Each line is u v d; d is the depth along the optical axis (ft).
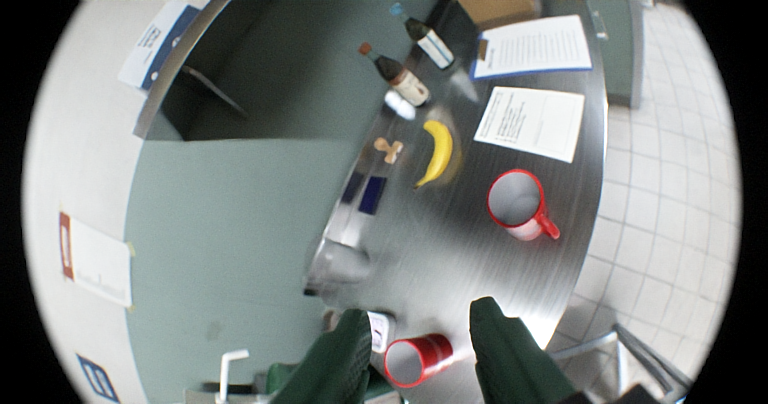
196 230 1.415
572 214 0.850
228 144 1.461
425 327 1.238
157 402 0.980
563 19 1.013
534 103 1.151
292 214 1.936
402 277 1.510
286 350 2.159
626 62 1.535
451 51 1.935
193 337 1.440
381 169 2.100
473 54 1.693
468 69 1.686
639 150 1.992
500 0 1.354
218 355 1.624
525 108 1.196
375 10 1.872
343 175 2.168
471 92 1.588
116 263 0.900
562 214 0.891
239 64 1.330
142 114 0.527
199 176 1.364
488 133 1.366
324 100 1.863
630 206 2.037
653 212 1.663
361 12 1.794
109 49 0.489
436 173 1.515
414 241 1.546
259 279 1.843
